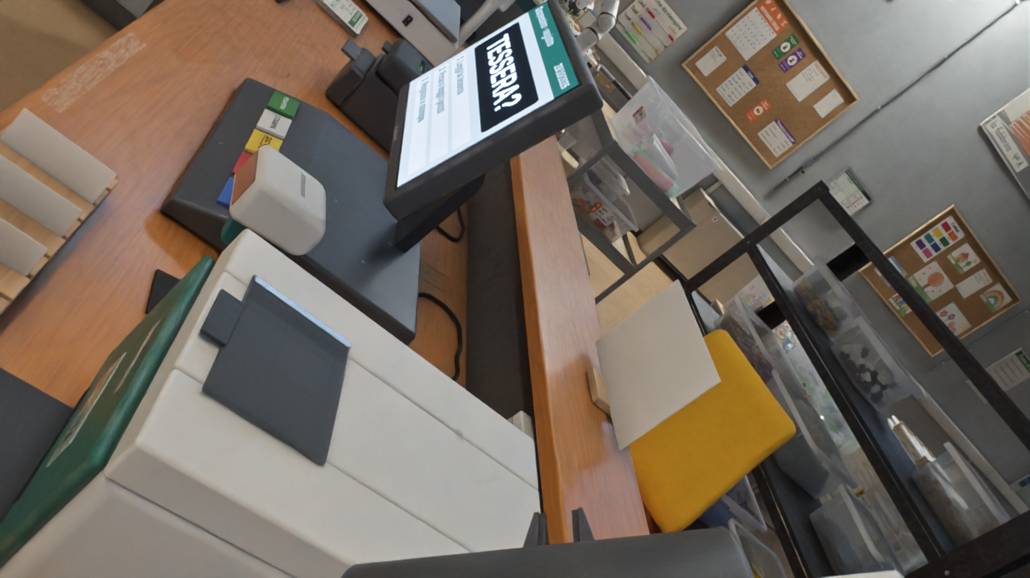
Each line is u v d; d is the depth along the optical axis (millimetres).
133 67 919
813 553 2161
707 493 2025
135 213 761
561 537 684
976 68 6394
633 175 3443
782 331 5055
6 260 576
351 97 1287
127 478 355
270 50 1246
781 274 3068
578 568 128
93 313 644
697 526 2574
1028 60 6380
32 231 616
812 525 2335
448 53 1865
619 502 804
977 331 7886
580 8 5300
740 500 2793
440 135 859
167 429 360
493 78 906
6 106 2061
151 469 352
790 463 2462
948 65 6368
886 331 7826
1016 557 1705
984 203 7086
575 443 813
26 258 574
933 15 6142
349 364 500
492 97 861
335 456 435
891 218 7121
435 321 1091
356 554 401
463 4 5914
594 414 900
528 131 775
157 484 358
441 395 562
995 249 7362
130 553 381
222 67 1087
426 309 1093
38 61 2276
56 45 2389
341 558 393
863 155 6765
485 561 134
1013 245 7348
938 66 6368
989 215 7157
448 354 1059
